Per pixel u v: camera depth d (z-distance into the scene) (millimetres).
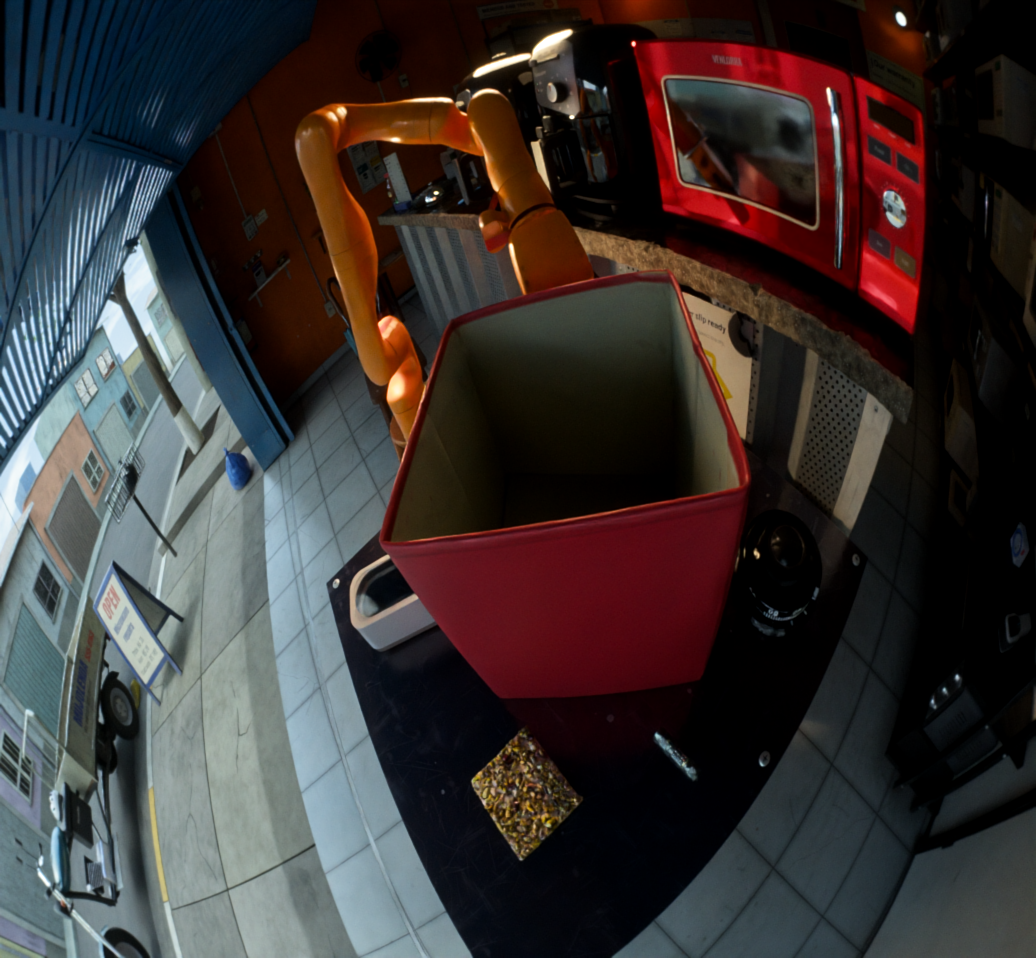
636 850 324
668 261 518
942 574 633
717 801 320
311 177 505
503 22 2657
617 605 303
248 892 887
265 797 1190
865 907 284
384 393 1685
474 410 507
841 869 451
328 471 2351
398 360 796
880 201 203
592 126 550
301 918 838
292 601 1812
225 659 1732
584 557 266
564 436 555
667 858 305
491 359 492
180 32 315
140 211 1070
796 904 484
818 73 179
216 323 2049
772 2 1639
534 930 297
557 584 289
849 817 541
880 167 175
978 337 355
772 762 313
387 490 2035
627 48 452
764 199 393
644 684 414
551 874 337
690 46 314
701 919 622
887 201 185
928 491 878
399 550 284
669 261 517
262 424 2591
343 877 956
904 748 467
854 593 361
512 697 473
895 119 109
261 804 1170
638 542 251
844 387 389
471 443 487
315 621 1687
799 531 395
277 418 2657
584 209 711
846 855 469
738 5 1658
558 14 2527
